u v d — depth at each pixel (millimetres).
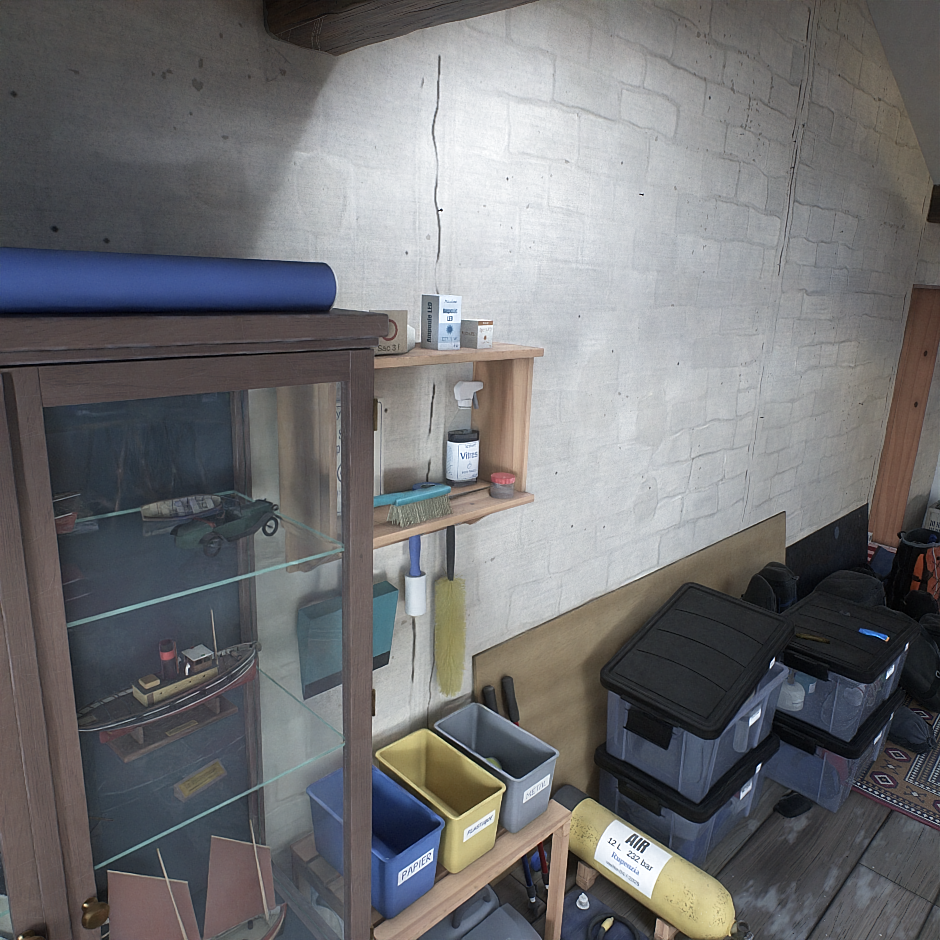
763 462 3337
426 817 1635
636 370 2431
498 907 1975
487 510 1682
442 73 1621
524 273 1945
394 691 1925
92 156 1176
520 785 1751
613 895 2242
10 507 784
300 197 1441
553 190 1959
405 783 1738
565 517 2309
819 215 3194
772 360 3159
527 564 2221
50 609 842
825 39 2880
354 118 1491
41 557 823
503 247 1864
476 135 1726
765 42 2567
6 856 865
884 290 4015
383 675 1887
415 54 1566
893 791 2744
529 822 1833
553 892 1927
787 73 2721
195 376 905
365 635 1198
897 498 5329
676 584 2899
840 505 4248
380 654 1766
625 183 2173
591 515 2414
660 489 2712
